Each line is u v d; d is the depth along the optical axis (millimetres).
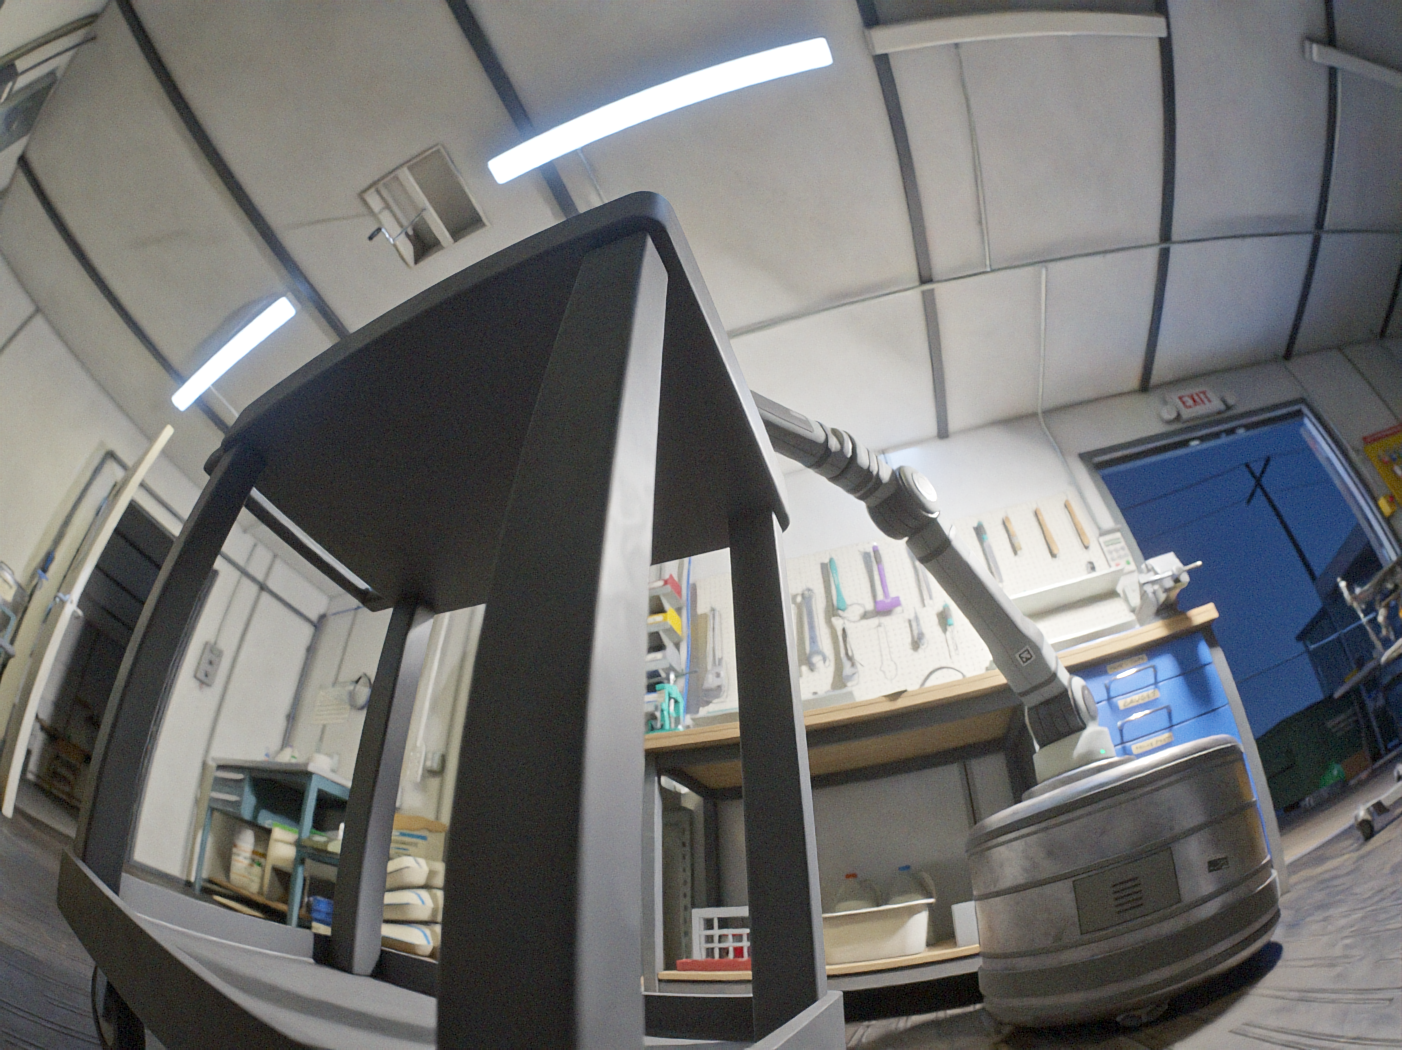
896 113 1622
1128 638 1372
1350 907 406
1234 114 1334
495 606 236
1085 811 707
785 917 438
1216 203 1694
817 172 1841
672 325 521
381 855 628
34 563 1591
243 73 1199
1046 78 1454
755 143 1756
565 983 135
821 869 1869
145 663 393
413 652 820
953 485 2670
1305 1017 213
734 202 1937
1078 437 2564
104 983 184
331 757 2880
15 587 1210
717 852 1985
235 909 1815
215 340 2109
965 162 1771
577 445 283
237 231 1718
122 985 139
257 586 3263
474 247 2000
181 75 1081
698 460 659
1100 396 2641
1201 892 532
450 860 170
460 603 882
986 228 1932
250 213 1650
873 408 2733
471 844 172
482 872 164
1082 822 702
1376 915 299
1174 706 1232
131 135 1169
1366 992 158
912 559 2487
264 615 3270
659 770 1722
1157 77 1329
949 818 1823
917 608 2342
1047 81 1463
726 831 2072
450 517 719
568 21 1363
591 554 235
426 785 2625
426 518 719
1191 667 1266
